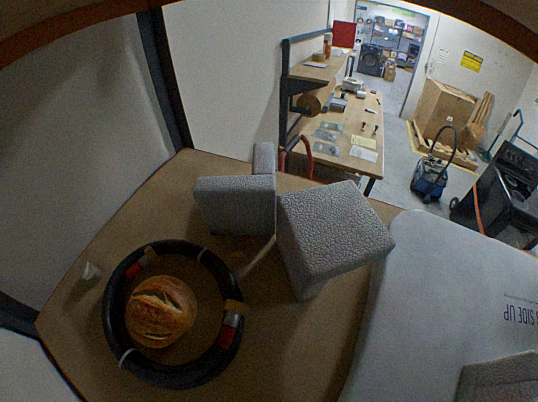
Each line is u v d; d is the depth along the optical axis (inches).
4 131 6.07
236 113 32.56
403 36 244.89
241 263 13.24
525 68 69.26
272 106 45.42
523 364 2.92
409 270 10.64
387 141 124.94
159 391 7.58
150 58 14.13
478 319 7.89
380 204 16.54
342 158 54.63
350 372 7.85
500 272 9.58
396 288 9.98
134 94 15.15
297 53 48.96
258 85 36.08
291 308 11.28
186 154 21.15
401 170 105.57
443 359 6.93
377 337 8.37
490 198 54.59
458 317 8.28
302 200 10.63
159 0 10.74
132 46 12.87
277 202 10.90
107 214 16.10
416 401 5.80
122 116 14.86
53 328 8.46
